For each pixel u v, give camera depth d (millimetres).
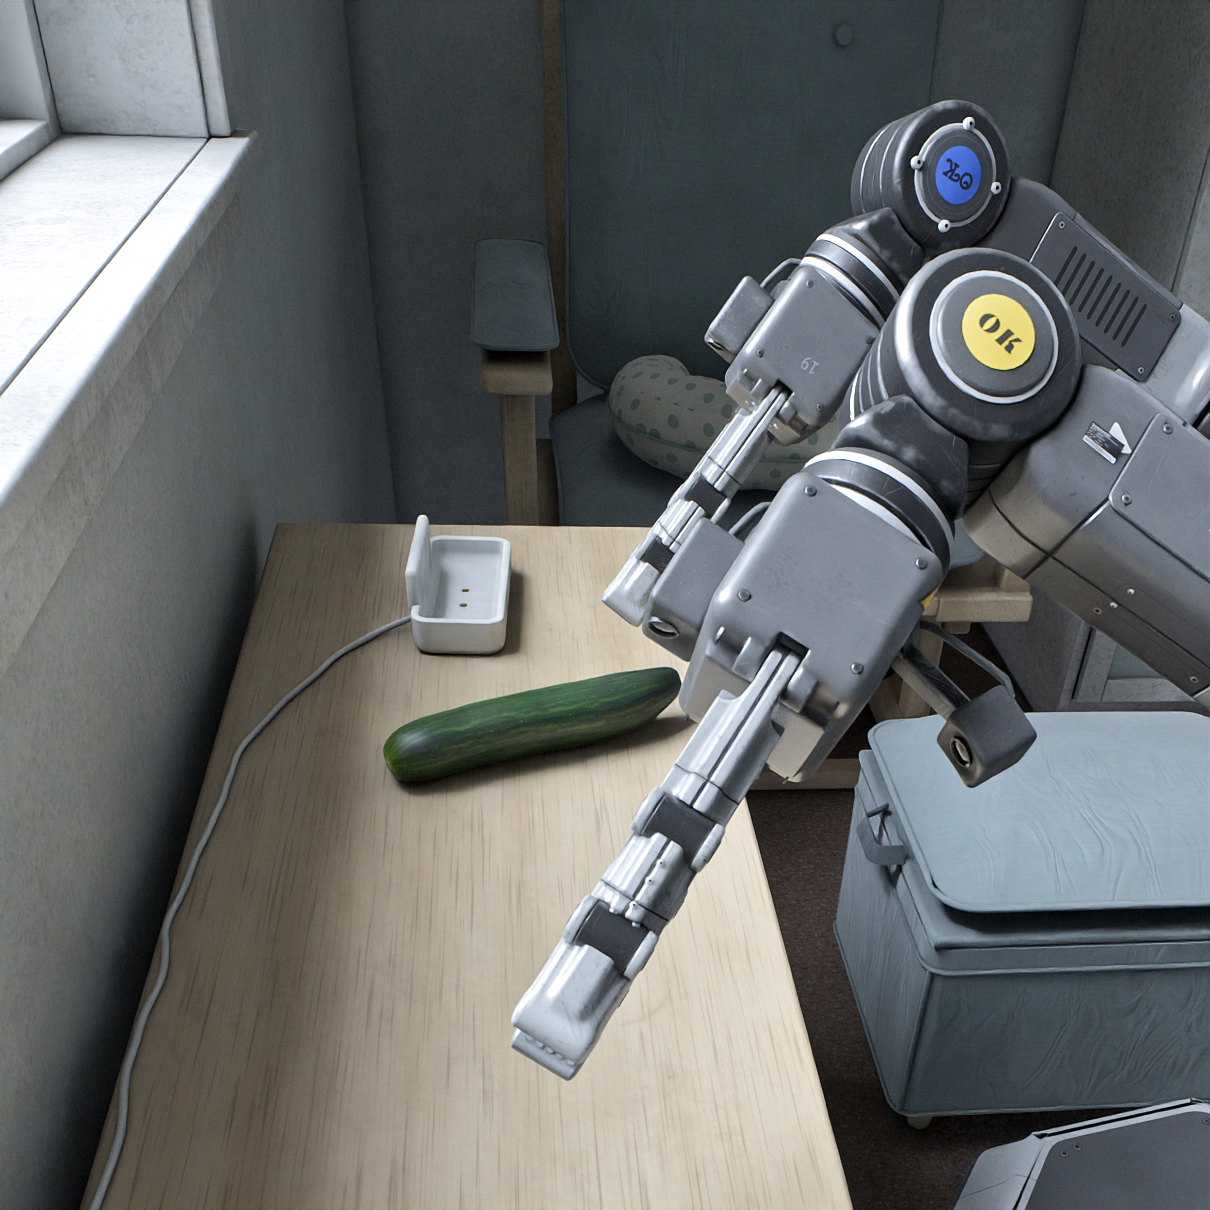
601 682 809
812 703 432
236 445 1002
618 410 1677
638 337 1853
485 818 761
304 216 1396
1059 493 459
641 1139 583
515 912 698
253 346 1086
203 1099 586
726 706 418
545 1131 583
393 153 1971
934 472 445
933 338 442
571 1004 397
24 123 892
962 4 1928
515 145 1982
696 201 1770
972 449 455
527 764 807
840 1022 1650
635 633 944
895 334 445
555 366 2005
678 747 832
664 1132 587
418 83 1916
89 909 623
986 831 1288
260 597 950
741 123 1733
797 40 1689
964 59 1974
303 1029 622
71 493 587
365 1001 639
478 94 1934
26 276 663
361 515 1797
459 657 902
